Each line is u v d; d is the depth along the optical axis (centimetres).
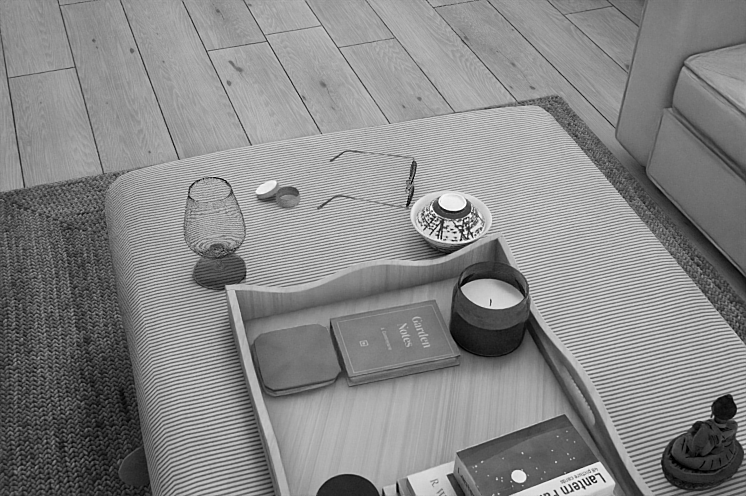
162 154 236.7
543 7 301.1
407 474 107.0
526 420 113.2
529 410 114.4
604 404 116.2
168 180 149.3
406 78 266.6
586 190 149.3
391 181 150.0
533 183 150.5
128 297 132.2
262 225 141.5
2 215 216.2
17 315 191.9
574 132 246.2
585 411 112.8
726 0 196.7
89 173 230.1
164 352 122.0
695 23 197.8
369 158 154.6
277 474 100.4
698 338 125.3
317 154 155.2
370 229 141.1
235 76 265.8
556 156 156.3
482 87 263.7
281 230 140.5
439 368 119.0
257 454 109.9
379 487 105.7
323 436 110.9
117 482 162.4
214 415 114.2
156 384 118.1
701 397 117.6
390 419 113.0
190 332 124.6
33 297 195.9
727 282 204.4
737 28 203.2
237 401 115.9
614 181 231.0
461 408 114.4
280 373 115.8
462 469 96.4
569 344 123.8
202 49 276.9
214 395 116.5
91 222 215.6
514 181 150.9
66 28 285.2
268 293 123.1
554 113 253.1
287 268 134.2
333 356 118.1
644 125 217.7
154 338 124.1
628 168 235.7
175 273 133.1
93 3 297.9
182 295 129.9
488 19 294.4
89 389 177.6
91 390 178.0
